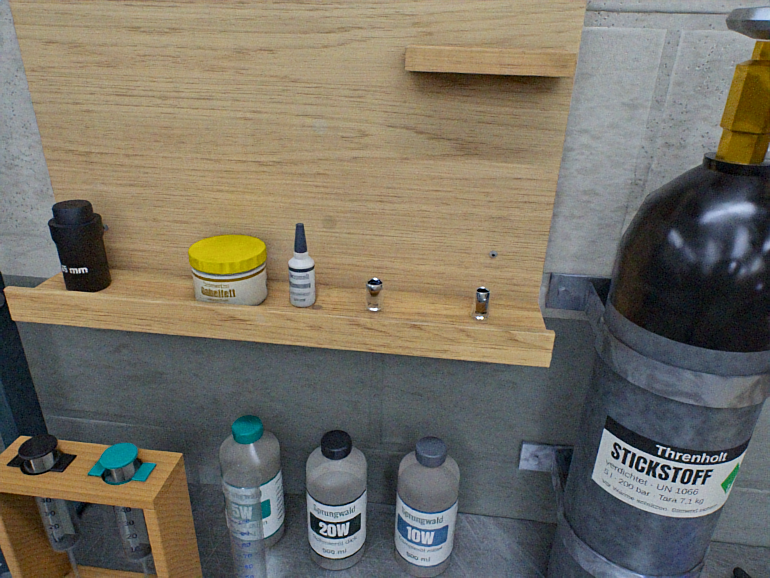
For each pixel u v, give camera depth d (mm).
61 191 569
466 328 475
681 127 511
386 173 521
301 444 728
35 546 576
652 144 523
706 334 418
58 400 745
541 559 679
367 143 512
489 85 478
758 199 400
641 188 541
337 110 502
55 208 514
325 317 487
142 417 740
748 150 409
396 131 504
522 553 686
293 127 513
